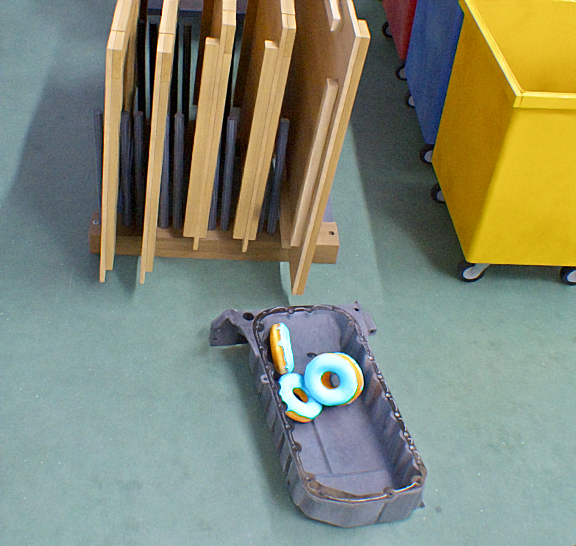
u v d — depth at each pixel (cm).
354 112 235.4
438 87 197.4
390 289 180.0
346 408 153.7
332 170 147.4
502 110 153.9
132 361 159.7
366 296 177.8
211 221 180.4
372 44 268.4
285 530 134.5
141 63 199.7
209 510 136.4
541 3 176.8
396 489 139.8
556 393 160.5
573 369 165.6
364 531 135.3
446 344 168.6
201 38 202.1
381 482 140.7
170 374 157.9
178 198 176.1
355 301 164.0
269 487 140.4
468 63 174.2
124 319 168.0
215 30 169.9
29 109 225.5
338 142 143.4
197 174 163.6
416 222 198.6
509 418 155.1
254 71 188.8
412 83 224.8
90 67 245.1
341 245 190.3
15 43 253.3
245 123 199.5
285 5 148.8
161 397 153.5
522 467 146.9
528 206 163.4
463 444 149.9
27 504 135.1
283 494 139.6
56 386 153.9
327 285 179.7
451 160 185.2
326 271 183.1
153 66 200.3
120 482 139.3
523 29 180.6
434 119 203.1
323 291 178.2
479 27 164.0
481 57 166.0
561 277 183.4
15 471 139.6
